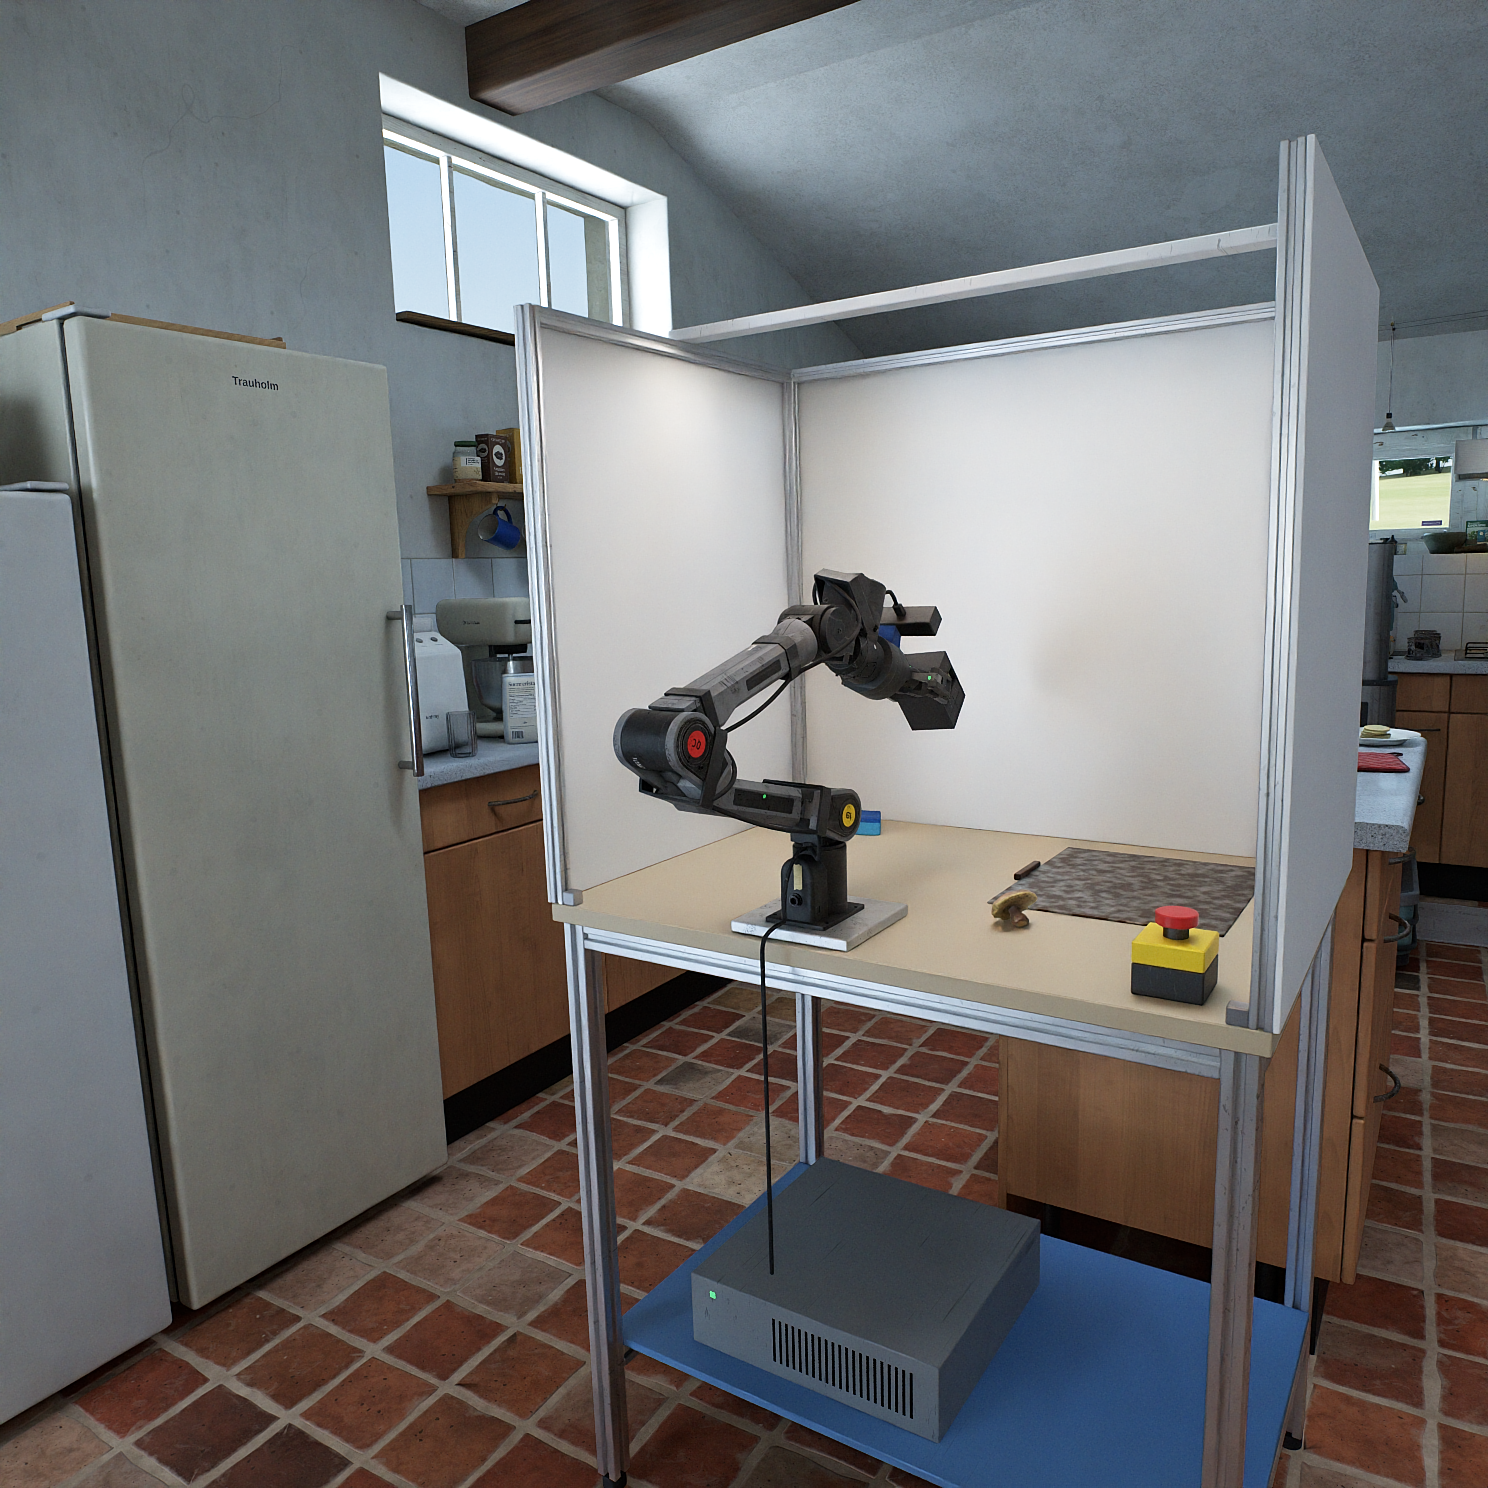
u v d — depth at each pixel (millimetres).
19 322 1902
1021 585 1697
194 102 2489
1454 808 4092
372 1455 1660
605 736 1530
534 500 1380
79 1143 1753
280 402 1981
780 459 1861
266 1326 1959
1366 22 2983
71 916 1726
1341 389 1097
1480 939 3714
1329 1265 1767
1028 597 1694
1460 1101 2629
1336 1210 1749
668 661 1638
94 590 1763
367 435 2142
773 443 1840
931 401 1733
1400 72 3132
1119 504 1601
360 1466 1638
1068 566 1654
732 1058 3011
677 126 3838
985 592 1730
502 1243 2196
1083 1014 1079
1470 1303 1912
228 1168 1977
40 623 1664
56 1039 1716
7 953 1650
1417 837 4171
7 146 2175
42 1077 1701
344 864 2153
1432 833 4142
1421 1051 2905
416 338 3056
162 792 1839
